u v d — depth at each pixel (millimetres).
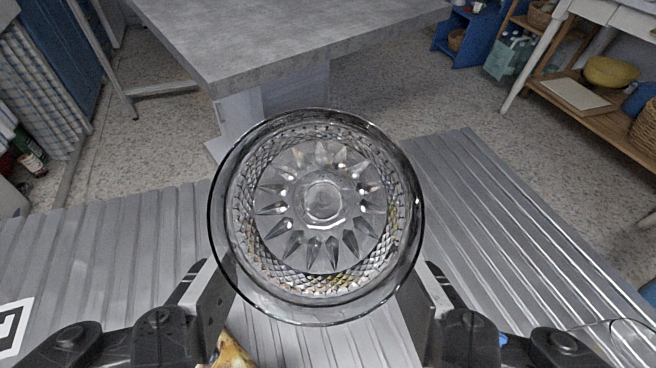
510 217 561
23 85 1254
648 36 1233
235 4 815
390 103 2076
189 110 1981
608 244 1356
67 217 539
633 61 1751
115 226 528
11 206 1204
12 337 408
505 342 76
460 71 2394
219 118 1415
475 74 2366
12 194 1222
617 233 1397
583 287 469
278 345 418
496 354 67
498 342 70
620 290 468
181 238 515
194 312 84
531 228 541
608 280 481
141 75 2267
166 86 1810
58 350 67
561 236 531
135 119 1891
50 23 1570
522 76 1803
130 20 2862
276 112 1007
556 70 2101
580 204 1508
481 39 2270
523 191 600
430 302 85
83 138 1749
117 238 521
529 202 590
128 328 80
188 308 84
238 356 286
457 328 74
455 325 75
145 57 2458
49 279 463
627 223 1436
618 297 459
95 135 1796
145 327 74
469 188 604
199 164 1649
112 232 520
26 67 1331
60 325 419
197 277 95
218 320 99
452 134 718
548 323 432
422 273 98
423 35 2845
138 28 2838
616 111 1618
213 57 610
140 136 1797
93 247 502
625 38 1764
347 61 2473
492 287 466
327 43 663
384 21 753
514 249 512
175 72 2306
